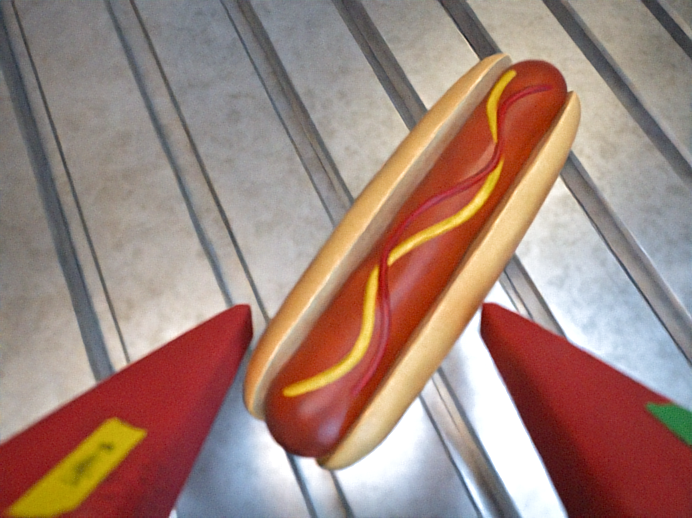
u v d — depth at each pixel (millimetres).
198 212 179
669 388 156
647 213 179
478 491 153
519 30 206
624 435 78
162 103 195
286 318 125
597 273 169
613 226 180
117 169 170
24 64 197
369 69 193
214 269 161
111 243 160
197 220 172
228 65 189
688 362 161
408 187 148
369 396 123
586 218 176
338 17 202
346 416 119
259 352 124
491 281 139
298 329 127
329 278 129
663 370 158
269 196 170
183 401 92
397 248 133
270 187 172
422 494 140
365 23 206
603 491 69
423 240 134
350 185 174
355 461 122
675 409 84
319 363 121
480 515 140
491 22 207
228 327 124
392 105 188
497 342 122
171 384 96
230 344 119
